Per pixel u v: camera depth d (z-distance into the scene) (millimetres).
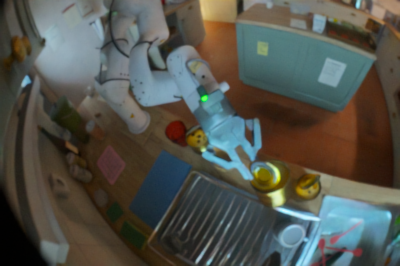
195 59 282
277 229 295
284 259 270
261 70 1698
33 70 618
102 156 538
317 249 344
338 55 1114
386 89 1562
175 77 289
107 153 550
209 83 282
